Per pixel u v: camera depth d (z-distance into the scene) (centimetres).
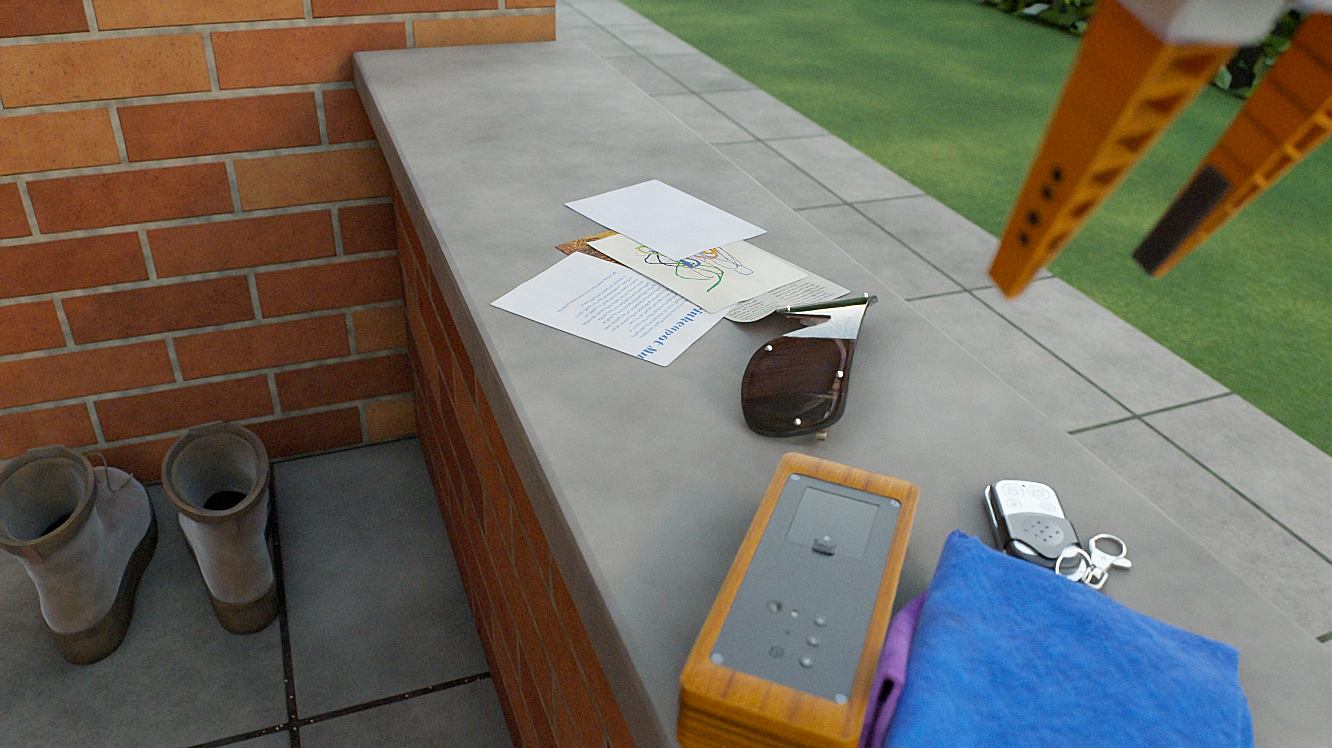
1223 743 32.4
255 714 99.0
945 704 32.6
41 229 107.8
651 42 351.6
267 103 110.4
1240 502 136.9
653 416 50.7
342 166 117.4
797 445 49.1
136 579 112.0
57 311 113.1
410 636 109.2
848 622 34.8
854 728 30.8
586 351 56.0
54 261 110.1
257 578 105.3
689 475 46.7
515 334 57.3
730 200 76.6
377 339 131.3
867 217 220.1
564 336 57.3
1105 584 41.4
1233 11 15.6
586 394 52.2
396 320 130.9
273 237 118.7
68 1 97.4
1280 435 152.1
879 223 217.5
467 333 61.1
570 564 43.7
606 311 59.9
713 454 48.2
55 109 102.1
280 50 107.9
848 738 30.5
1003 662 35.0
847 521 39.6
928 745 31.1
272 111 111.0
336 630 109.4
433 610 112.8
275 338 125.6
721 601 35.4
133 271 114.2
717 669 32.6
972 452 49.3
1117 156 19.0
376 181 120.0
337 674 104.1
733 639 33.9
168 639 106.7
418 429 137.7
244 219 116.2
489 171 79.7
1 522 94.3
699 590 40.1
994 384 55.0
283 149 113.7
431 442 123.3
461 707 101.3
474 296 61.1
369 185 119.9
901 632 35.1
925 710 31.9
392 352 133.2
